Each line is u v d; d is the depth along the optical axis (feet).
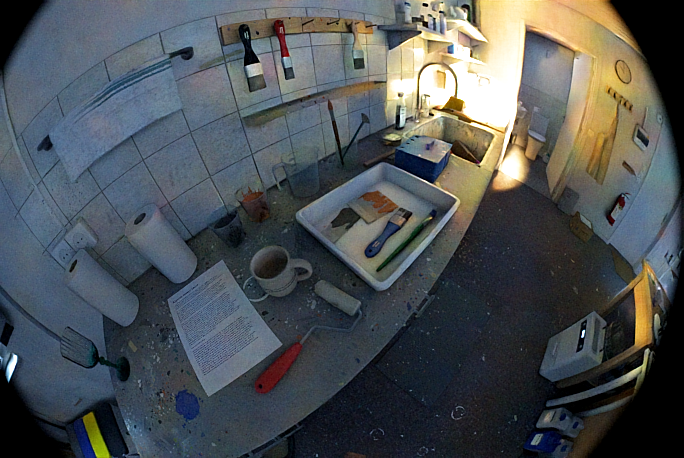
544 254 4.008
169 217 1.711
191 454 0.517
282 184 2.477
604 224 3.130
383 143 2.977
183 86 1.249
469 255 4.625
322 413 2.640
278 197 2.300
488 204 5.822
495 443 1.277
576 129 3.441
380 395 2.783
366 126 3.127
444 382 2.674
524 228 4.844
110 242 1.284
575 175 4.019
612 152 1.993
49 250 0.693
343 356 1.101
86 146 0.718
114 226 1.281
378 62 2.564
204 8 0.928
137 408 0.663
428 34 2.215
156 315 1.326
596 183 3.160
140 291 1.504
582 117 2.871
